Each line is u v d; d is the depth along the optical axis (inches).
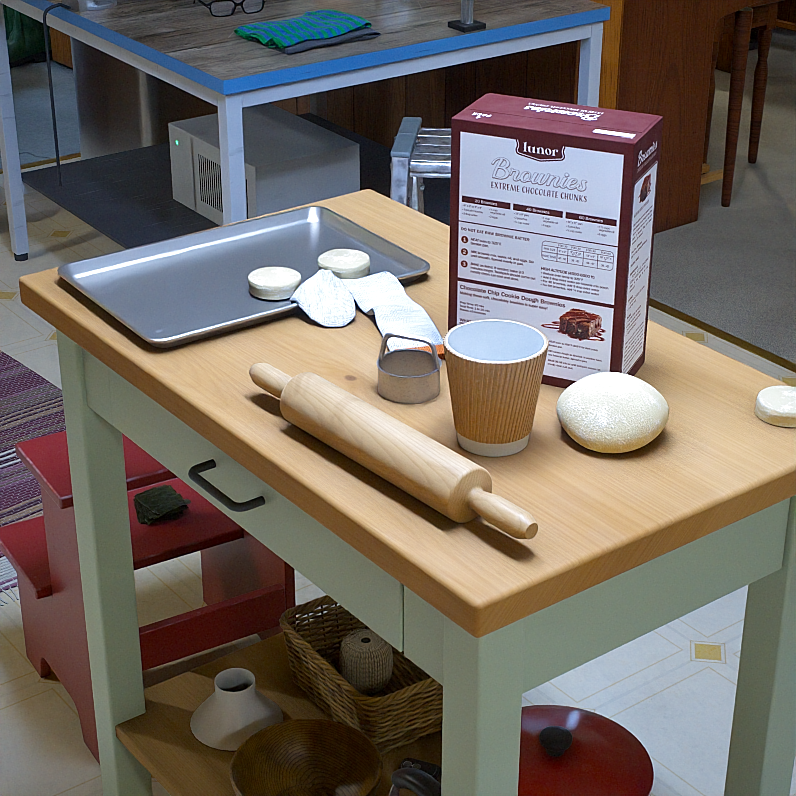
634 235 66.59
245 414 67.77
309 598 117.37
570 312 68.26
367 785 84.09
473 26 139.03
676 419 67.45
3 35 162.63
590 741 81.31
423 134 116.24
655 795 98.85
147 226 157.20
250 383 70.30
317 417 64.34
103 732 92.03
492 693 59.64
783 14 257.76
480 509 58.80
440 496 59.40
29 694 107.44
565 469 63.75
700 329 158.24
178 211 160.80
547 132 65.35
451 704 60.92
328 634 98.49
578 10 145.63
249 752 85.01
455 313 70.62
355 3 147.74
